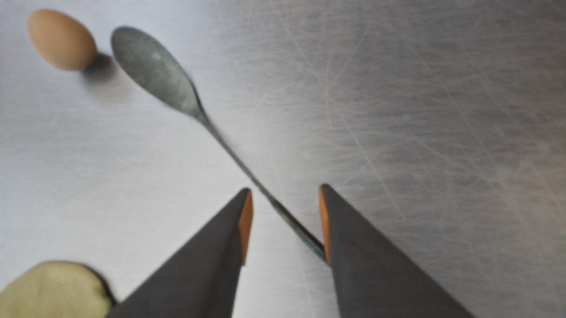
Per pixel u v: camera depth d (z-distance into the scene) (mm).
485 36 222
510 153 193
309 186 216
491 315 169
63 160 276
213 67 270
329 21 258
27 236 258
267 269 205
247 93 253
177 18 301
